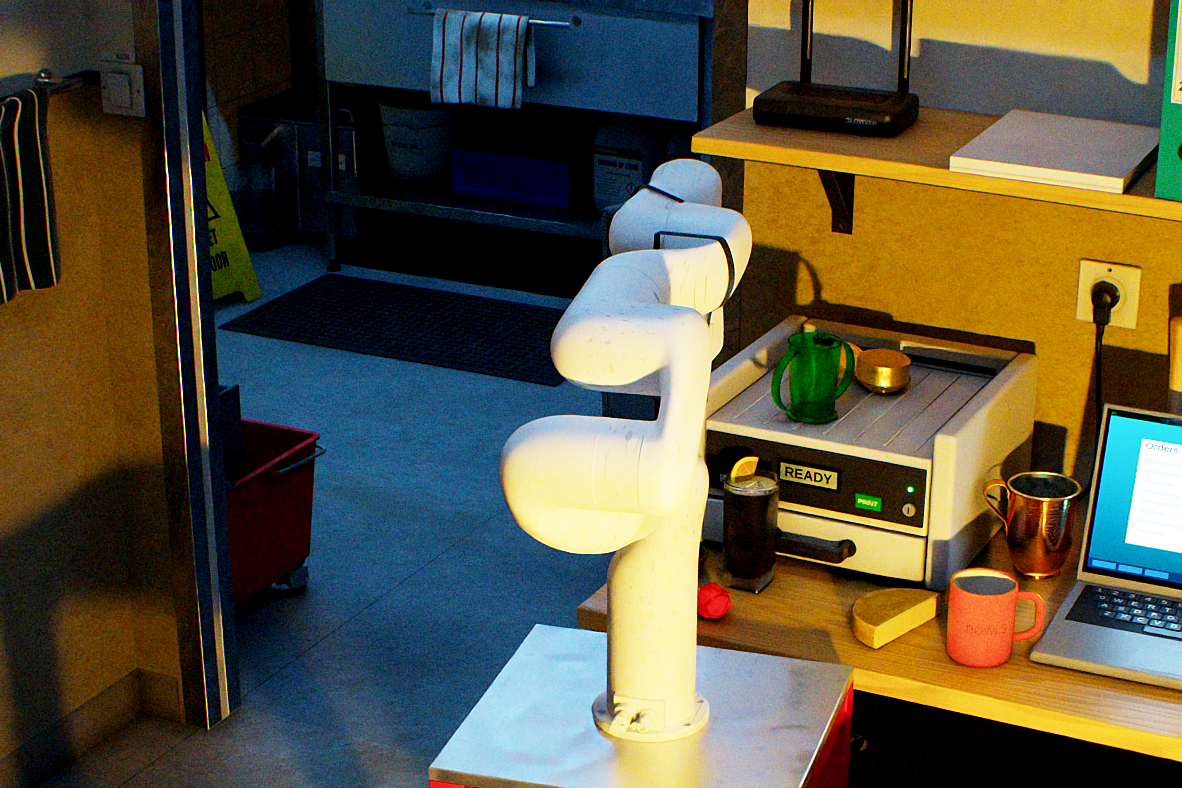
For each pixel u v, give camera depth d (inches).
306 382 222.94
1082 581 111.67
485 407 216.81
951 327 122.28
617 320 81.21
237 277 244.26
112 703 157.60
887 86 118.42
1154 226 114.95
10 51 134.27
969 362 119.10
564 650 103.28
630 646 94.58
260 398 218.88
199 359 149.09
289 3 271.86
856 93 113.98
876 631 105.69
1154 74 111.78
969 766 110.71
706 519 115.25
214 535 154.84
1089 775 129.26
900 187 120.38
